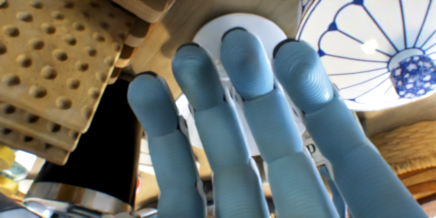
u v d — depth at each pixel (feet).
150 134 0.292
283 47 0.204
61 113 0.357
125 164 0.694
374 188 0.190
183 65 0.258
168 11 0.691
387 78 0.471
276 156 0.273
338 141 0.225
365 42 0.419
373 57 0.436
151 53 0.813
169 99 0.277
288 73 0.199
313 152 1.064
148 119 0.272
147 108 0.262
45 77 0.363
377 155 0.216
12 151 0.776
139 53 0.815
